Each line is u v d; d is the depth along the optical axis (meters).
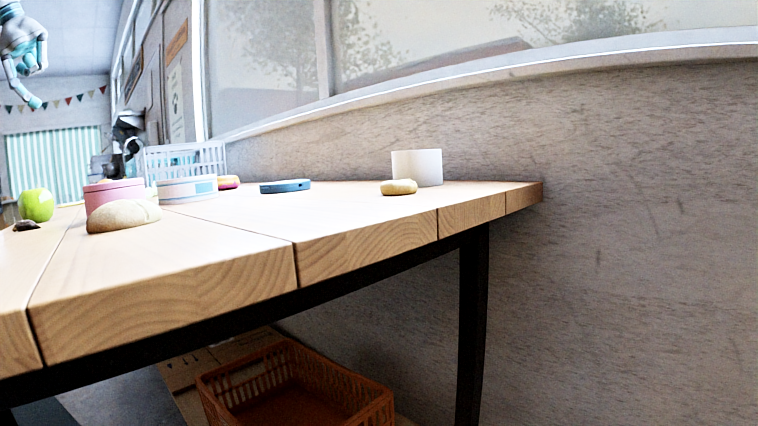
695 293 0.399
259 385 0.913
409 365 0.893
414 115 0.743
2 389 0.154
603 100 0.463
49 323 0.126
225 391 0.834
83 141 6.318
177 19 1.943
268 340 1.261
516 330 0.649
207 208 0.478
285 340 0.964
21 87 0.506
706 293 0.386
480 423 0.747
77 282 0.153
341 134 0.928
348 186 0.677
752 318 0.333
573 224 0.539
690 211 0.394
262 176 1.300
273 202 0.483
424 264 0.799
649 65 0.391
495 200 0.420
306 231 0.256
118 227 0.332
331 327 1.134
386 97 0.752
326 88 1.017
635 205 0.457
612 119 0.459
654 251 0.443
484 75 0.576
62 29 4.300
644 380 0.467
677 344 0.424
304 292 0.336
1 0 0.413
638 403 0.475
